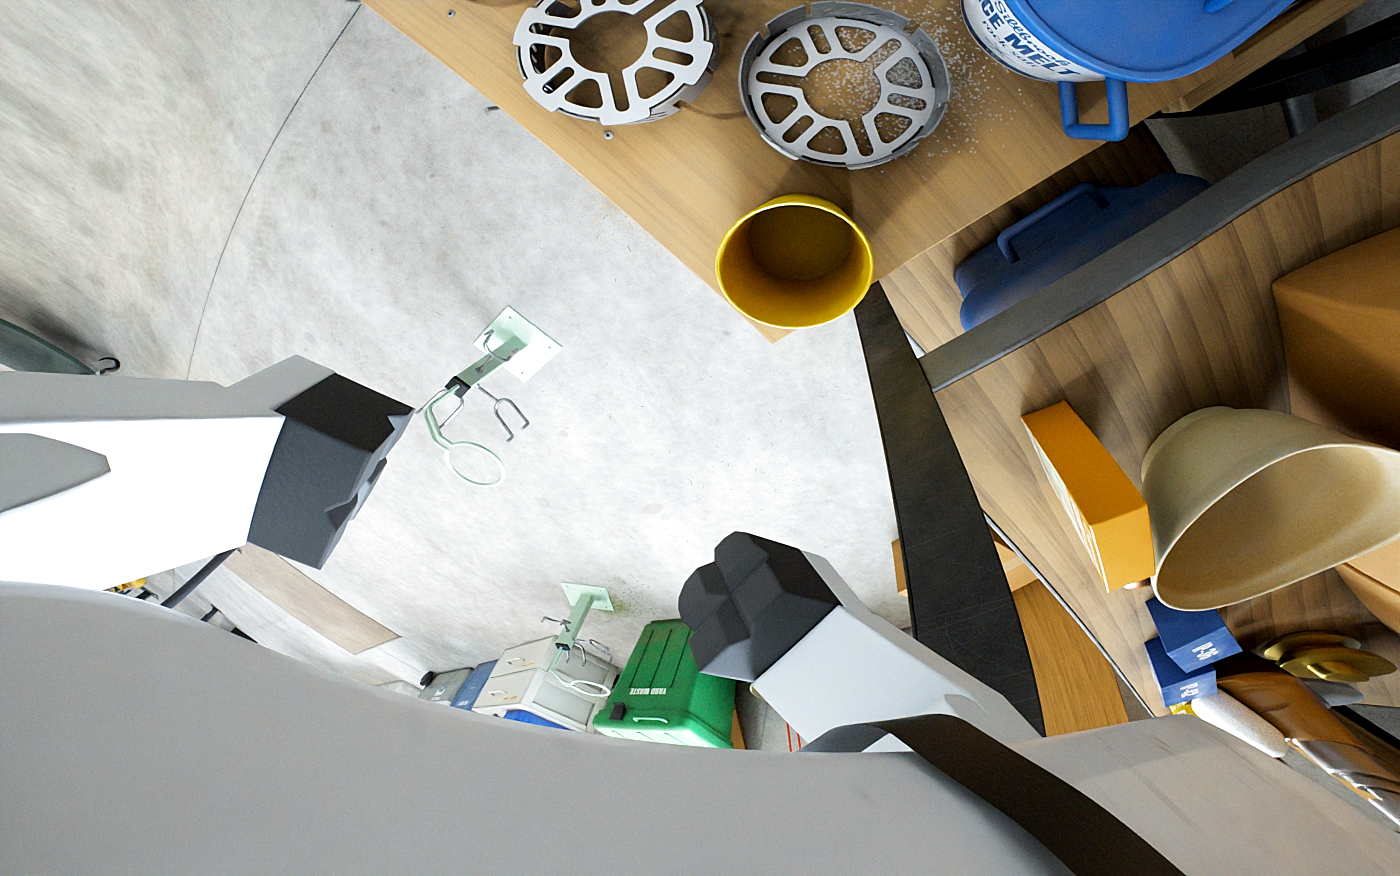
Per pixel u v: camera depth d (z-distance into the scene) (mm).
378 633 2937
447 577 2284
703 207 368
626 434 1590
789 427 1486
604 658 2505
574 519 1863
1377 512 199
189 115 1127
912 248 362
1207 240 223
